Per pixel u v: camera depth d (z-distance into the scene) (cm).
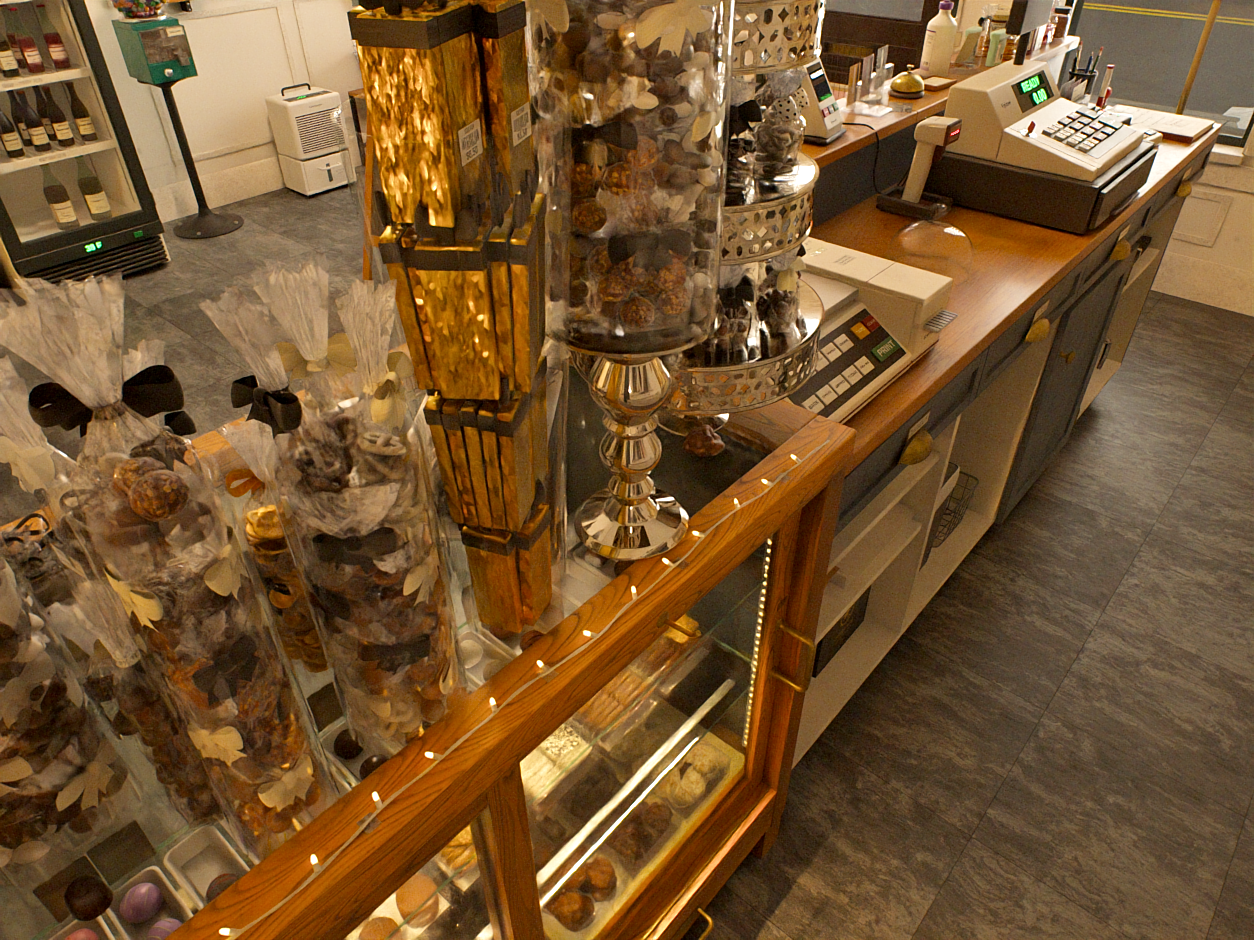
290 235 430.0
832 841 172.6
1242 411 296.0
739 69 79.4
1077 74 261.8
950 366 141.6
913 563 188.3
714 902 163.0
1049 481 265.6
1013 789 181.5
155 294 377.0
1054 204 185.1
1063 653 210.9
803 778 184.0
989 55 232.5
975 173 193.1
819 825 175.3
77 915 62.6
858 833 173.9
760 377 96.1
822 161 174.8
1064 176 183.7
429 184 54.7
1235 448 278.7
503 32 54.8
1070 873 166.9
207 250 415.7
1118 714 196.4
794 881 166.1
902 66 400.9
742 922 160.0
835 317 135.9
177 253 413.1
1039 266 172.8
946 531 229.6
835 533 130.0
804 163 96.7
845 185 193.3
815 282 141.2
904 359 137.1
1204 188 344.2
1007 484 226.5
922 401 137.1
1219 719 195.1
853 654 196.0
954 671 206.7
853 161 191.7
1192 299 363.9
